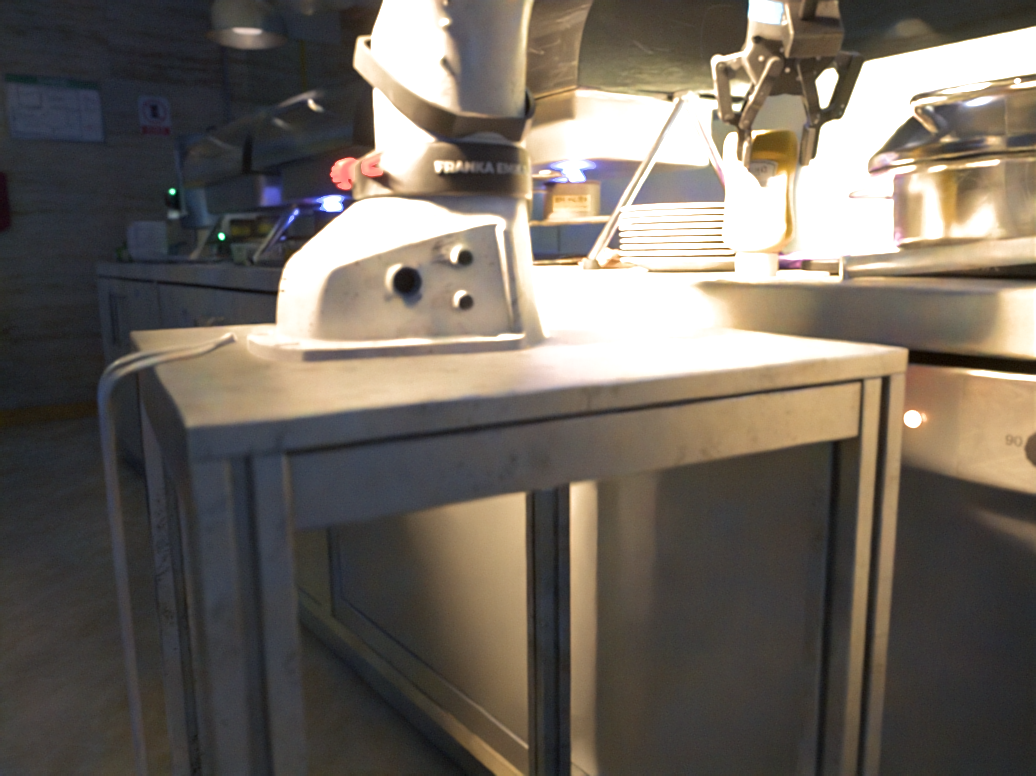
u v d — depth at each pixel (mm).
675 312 815
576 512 1030
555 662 963
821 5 667
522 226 588
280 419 344
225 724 352
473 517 1191
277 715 362
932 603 666
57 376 4322
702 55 1241
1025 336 559
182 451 353
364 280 532
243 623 356
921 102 689
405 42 544
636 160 1262
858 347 538
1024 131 673
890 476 537
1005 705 628
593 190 1319
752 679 829
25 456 3578
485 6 535
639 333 647
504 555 1135
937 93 676
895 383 526
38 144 4136
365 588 1536
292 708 365
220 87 4622
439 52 538
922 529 666
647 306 846
